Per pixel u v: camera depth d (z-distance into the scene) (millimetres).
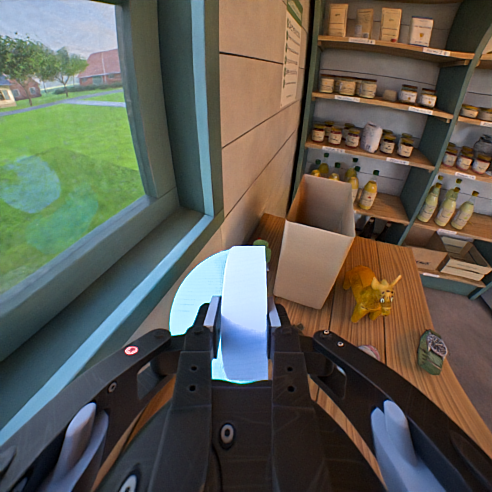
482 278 1110
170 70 282
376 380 54
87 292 223
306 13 867
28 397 136
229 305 111
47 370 147
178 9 236
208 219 374
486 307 1116
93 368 56
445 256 1152
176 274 292
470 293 1166
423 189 1055
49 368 148
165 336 81
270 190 841
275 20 499
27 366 149
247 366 99
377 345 361
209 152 319
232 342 101
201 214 386
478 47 674
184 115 306
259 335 101
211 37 254
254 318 106
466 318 1059
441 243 1238
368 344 366
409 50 814
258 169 625
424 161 1025
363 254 609
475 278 1107
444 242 1357
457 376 834
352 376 60
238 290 117
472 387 811
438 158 939
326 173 1433
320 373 75
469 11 749
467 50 730
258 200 696
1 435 126
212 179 343
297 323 427
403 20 955
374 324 406
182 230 345
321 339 81
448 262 1155
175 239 326
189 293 231
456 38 814
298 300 466
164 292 270
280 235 693
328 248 364
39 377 144
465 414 273
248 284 120
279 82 651
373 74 1173
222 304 112
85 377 53
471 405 281
